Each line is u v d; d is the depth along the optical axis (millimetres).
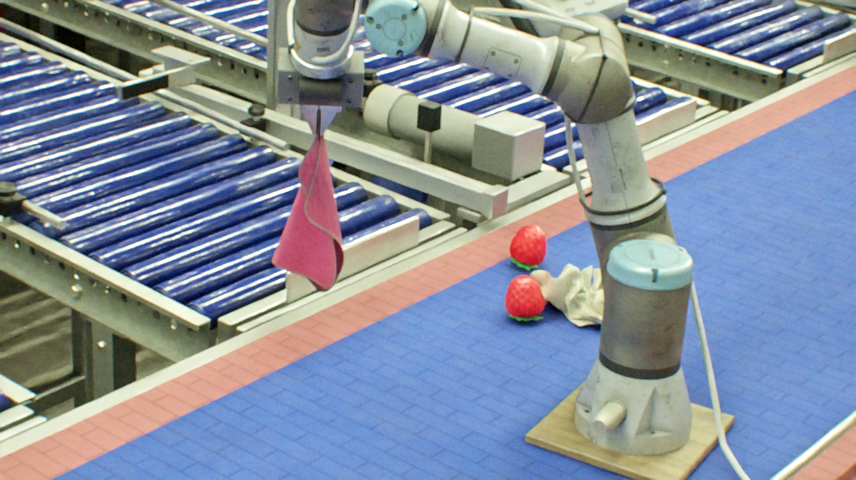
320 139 1912
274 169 2458
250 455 1727
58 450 1716
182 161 2471
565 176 2506
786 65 3152
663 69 3276
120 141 2529
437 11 1645
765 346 2026
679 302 1711
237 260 2165
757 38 3303
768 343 2034
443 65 2962
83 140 2501
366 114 2624
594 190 1819
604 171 1791
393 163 2427
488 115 2749
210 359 1929
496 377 1915
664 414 1746
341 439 1767
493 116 2512
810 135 2767
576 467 1739
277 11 2640
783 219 2413
